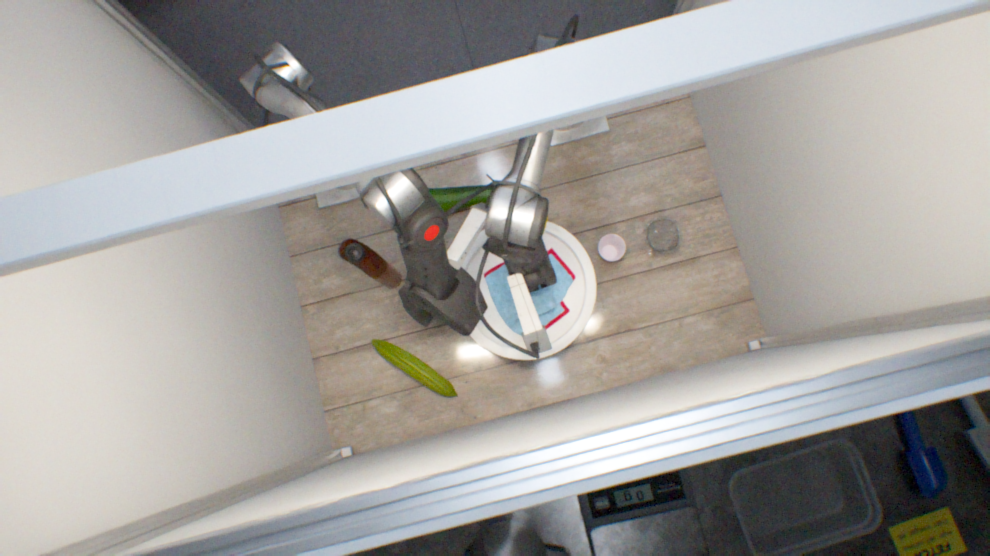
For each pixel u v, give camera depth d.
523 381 1.322
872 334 0.876
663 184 1.355
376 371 1.339
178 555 0.343
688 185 1.352
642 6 2.245
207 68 2.297
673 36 0.345
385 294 1.357
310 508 0.343
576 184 1.364
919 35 0.676
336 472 0.922
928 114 0.693
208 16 2.319
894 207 0.791
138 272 0.789
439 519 0.338
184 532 0.626
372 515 0.344
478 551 1.133
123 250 0.770
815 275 1.035
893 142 0.761
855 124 0.825
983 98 0.616
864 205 0.852
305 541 0.340
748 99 1.107
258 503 0.739
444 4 2.281
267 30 2.302
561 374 1.320
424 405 1.327
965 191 0.669
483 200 1.338
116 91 0.851
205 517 0.739
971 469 1.170
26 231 0.350
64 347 0.628
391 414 1.328
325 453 1.216
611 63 0.345
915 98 0.706
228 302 1.019
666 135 1.366
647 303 1.328
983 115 0.621
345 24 2.290
